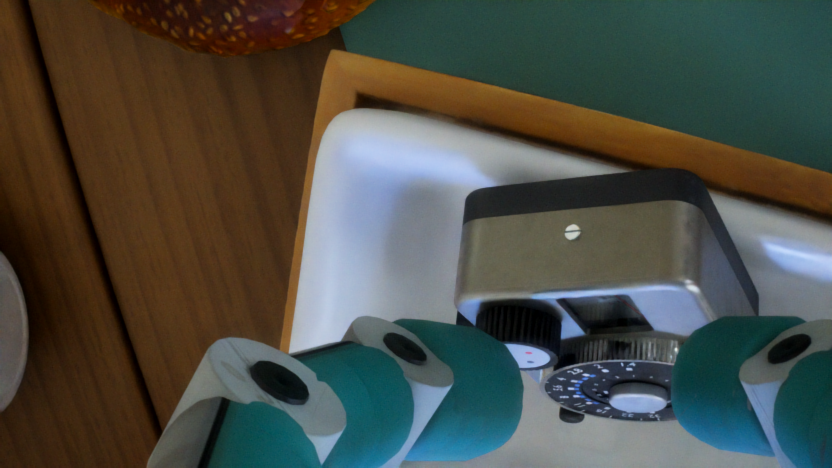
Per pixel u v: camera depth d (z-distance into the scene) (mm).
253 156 260
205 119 260
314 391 113
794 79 221
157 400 288
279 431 101
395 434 126
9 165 280
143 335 283
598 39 230
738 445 139
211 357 107
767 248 185
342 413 112
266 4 218
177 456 94
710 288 167
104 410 295
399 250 220
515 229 174
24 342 283
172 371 284
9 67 271
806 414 117
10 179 281
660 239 163
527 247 172
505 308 173
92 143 271
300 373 114
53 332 292
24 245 286
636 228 165
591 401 199
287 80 252
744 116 226
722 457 224
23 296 284
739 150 193
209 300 275
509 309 173
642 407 192
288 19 221
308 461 101
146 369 286
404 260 222
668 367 179
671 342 178
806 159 225
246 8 219
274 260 266
